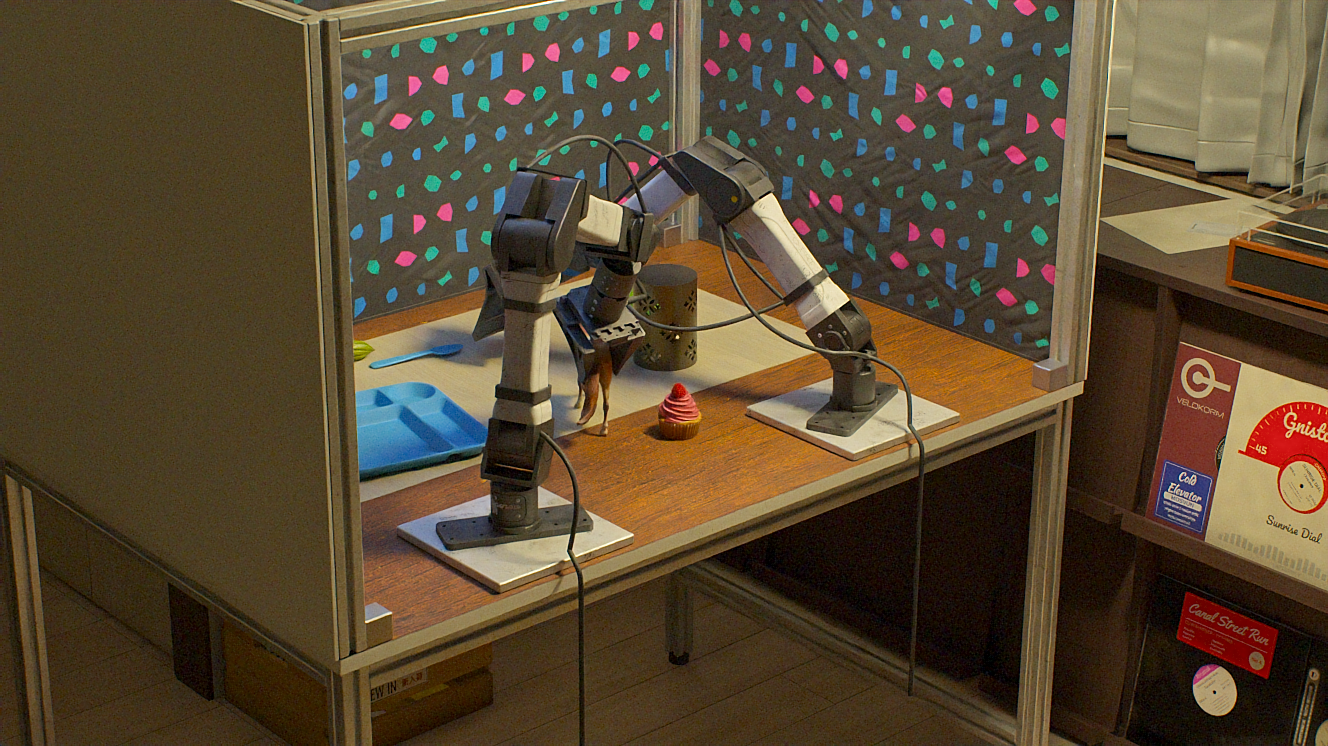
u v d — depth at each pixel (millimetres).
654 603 4832
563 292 4048
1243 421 3977
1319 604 3841
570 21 4024
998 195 3738
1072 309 3626
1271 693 4071
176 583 3160
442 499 3279
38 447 3348
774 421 3513
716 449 3442
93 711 4424
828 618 4776
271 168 2693
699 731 4365
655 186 3553
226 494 2961
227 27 2691
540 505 3230
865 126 3923
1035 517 3776
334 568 2813
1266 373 3938
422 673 4311
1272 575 3901
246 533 2946
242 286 2807
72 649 4644
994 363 3758
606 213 3225
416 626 2937
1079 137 3536
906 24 3800
